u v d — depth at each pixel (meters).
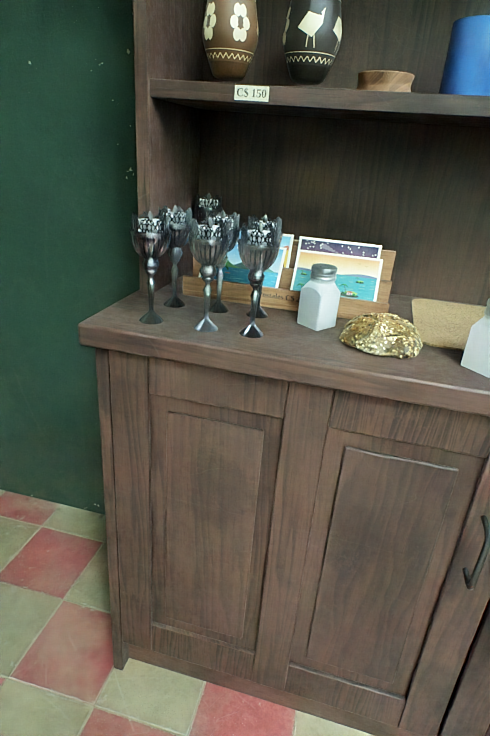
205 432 0.761
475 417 0.640
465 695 0.839
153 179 0.799
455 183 0.893
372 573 0.789
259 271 0.679
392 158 0.902
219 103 0.752
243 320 0.781
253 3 0.750
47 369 1.323
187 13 0.821
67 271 1.186
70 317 1.237
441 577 0.768
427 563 0.754
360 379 0.639
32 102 1.044
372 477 0.718
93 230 1.126
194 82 0.716
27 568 1.295
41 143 1.075
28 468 1.494
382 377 0.630
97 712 0.991
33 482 1.513
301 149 0.934
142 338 0.697
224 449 0.765
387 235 0.957
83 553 1.352
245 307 0.843
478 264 0.937
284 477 0.754
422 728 0.898
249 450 0.754
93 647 1.111
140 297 0.851
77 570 1.299
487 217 0.902
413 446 0.690
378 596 0.805
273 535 0.806
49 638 1.124
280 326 0.767
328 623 0.858
